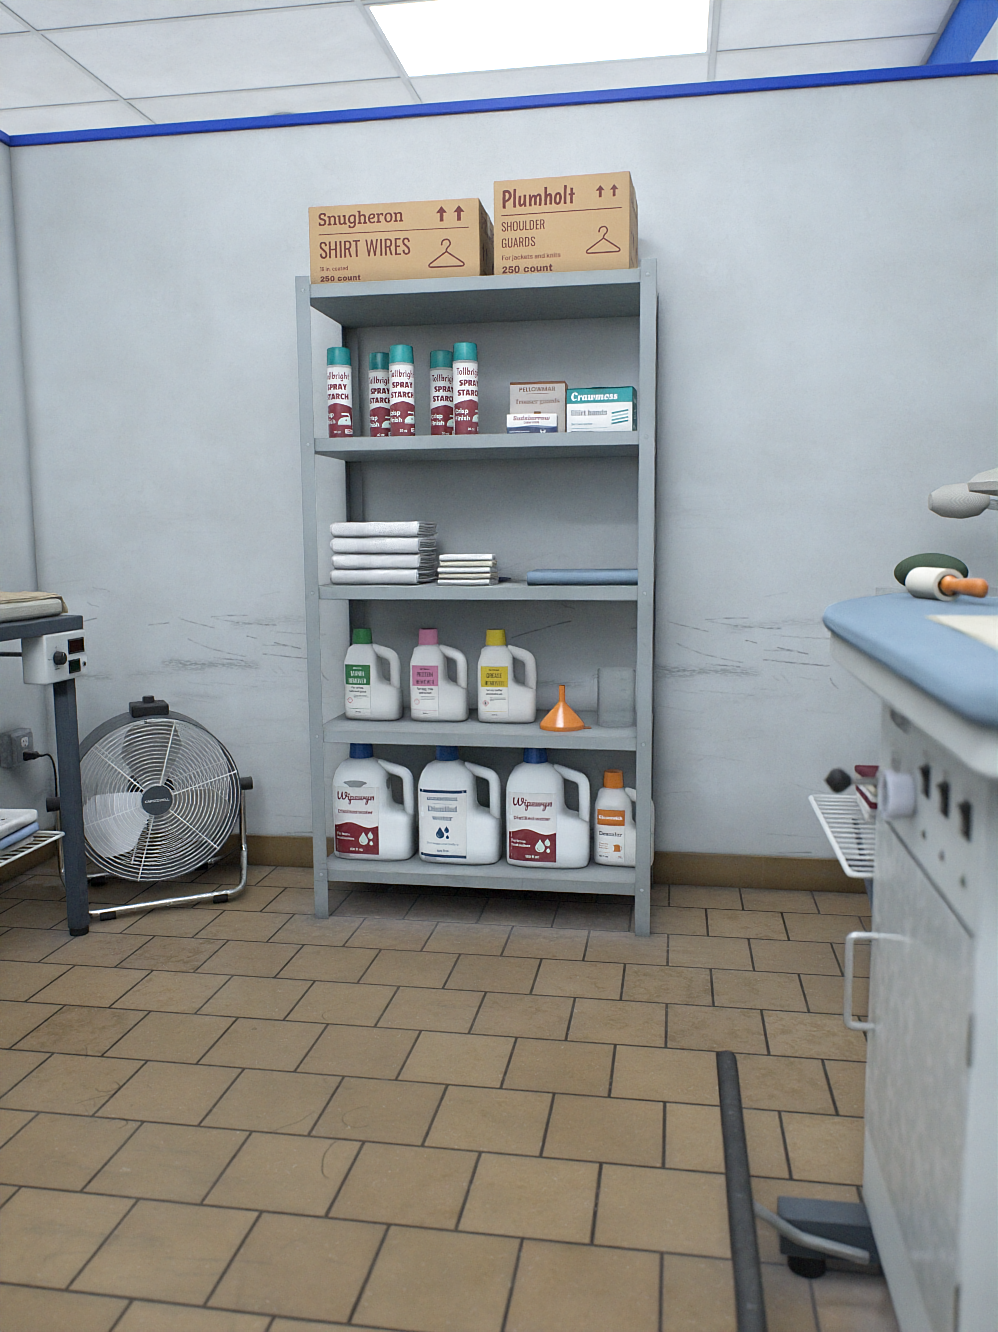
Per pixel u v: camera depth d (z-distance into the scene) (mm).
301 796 3234
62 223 3128
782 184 2789
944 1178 1039
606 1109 1875
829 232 2785
